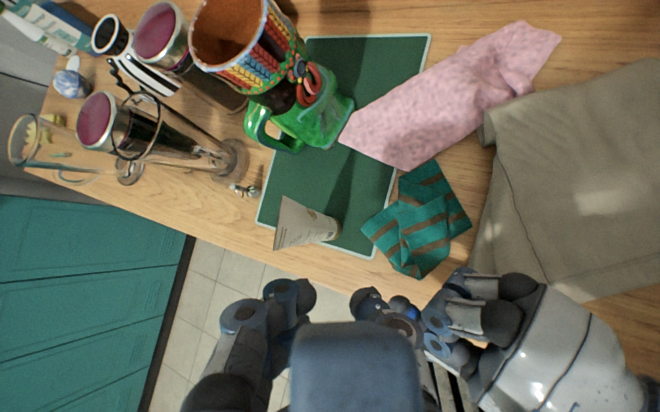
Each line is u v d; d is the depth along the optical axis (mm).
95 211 1015
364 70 349
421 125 311
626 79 235
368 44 352
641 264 231
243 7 218
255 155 402
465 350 173
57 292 964
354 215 330
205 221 422
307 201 356
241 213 398
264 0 182
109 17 397
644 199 230
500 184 250
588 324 124
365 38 355
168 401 1471
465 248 284
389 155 320
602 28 264
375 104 324
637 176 230
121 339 1231
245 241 389
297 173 367
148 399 1493
